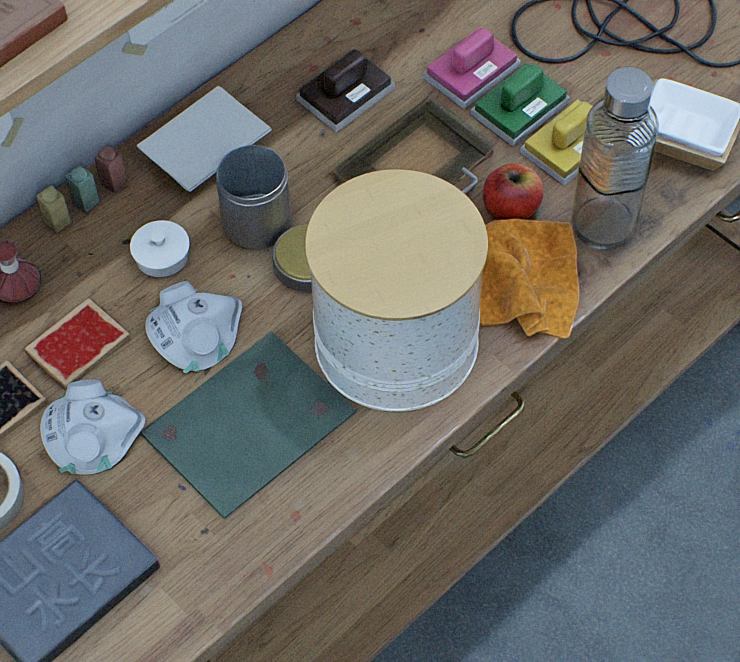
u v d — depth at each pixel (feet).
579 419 8.402
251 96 6.910
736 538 8.638
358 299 5.539
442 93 6.904
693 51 7.010
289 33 7.098
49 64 5.119
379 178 5.814
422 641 8.355
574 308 6.298
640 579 8.521
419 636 8.370
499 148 6.742
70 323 6.264
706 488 8.798
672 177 6.649
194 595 5.700
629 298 8.796
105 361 6.217
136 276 6.425
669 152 6.651
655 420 9.026
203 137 6.699
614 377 8.533
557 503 8.763
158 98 6.808
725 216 7.041
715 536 8.646
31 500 5.906
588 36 7.029
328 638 7.784
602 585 8.506
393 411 6.075
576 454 8.294
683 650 8.310
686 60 6.983
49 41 5.170
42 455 6.004
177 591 5.709
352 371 5.921
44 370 6.200
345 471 5.951
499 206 6.405
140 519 5.860
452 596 8.485
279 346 6.227
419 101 6.883
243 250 6.485
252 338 6.263
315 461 5.975
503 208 6.405
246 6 6.844
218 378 6.155
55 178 6.644
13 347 6.257
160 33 6.530
